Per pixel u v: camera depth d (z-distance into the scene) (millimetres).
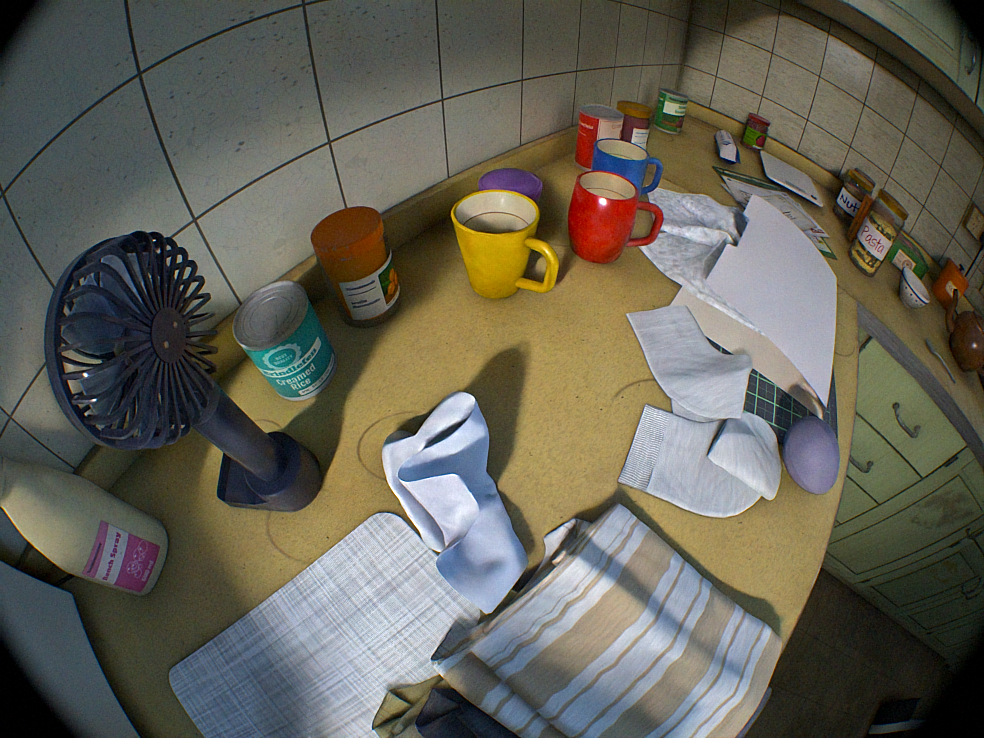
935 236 446
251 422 211
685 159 662
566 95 540
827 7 292
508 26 365
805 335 316
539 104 508
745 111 771
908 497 420
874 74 361
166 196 209
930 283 485
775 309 324
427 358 354
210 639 174
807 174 732
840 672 494
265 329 270
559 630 189
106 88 105
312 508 263
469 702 159
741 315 377
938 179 353
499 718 144
